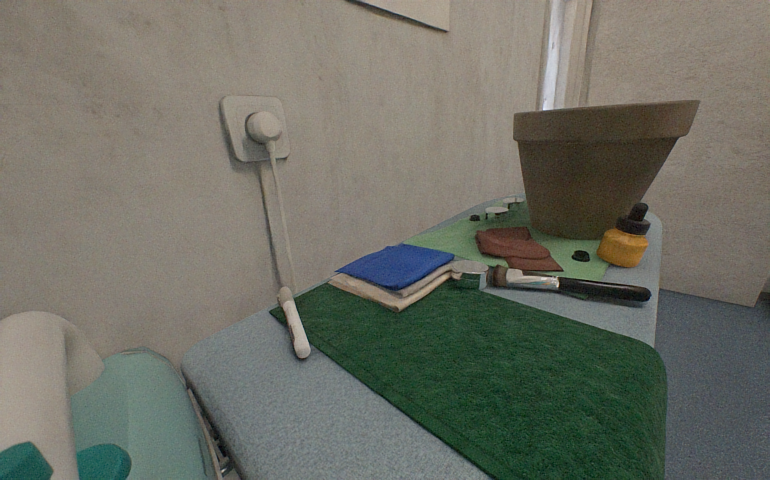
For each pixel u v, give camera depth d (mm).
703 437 1006
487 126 892
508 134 1021
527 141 477
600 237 488
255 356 293
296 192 453
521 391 227
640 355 252
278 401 240
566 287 347
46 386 116
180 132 331
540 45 1090
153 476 144
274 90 400
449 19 657
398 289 364
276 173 392
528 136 471
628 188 436
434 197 745
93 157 284
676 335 1468
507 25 867
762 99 1378
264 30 377
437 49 645
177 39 314
